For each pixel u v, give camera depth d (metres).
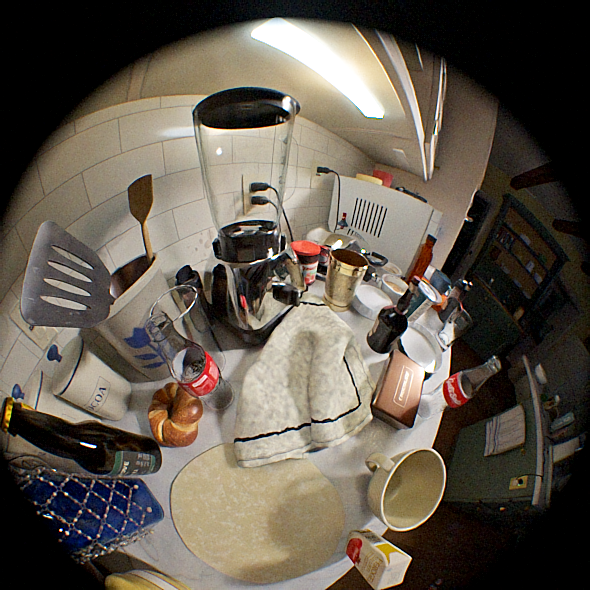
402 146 0.199
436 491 0.085
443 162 0.252
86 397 0.096
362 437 0.204
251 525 0.112
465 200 0.306
